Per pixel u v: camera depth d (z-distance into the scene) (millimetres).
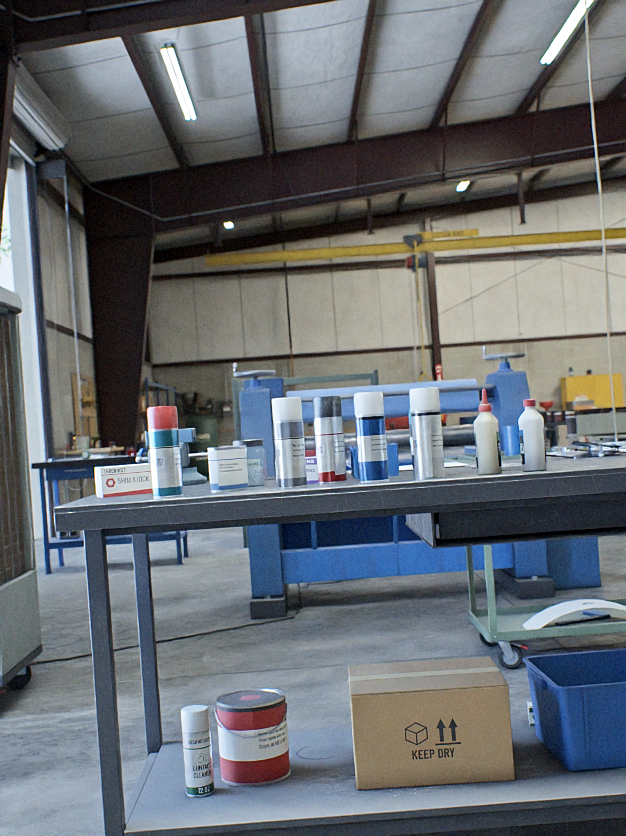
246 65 12214
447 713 2494
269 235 21711
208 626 5925
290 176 15623
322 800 2452
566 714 2512
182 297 21848
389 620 5723
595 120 15700
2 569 4385
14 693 4638
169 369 21670
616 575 6700
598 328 22004
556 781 2468
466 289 21943
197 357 21854
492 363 21789
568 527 2450
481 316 21939
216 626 5908
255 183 15607
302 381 10359
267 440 6220
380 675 2659
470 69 13726
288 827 2349
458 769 2494
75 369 14154
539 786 2443
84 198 15569
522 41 12799
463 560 6205
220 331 21835
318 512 2313
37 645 4712
